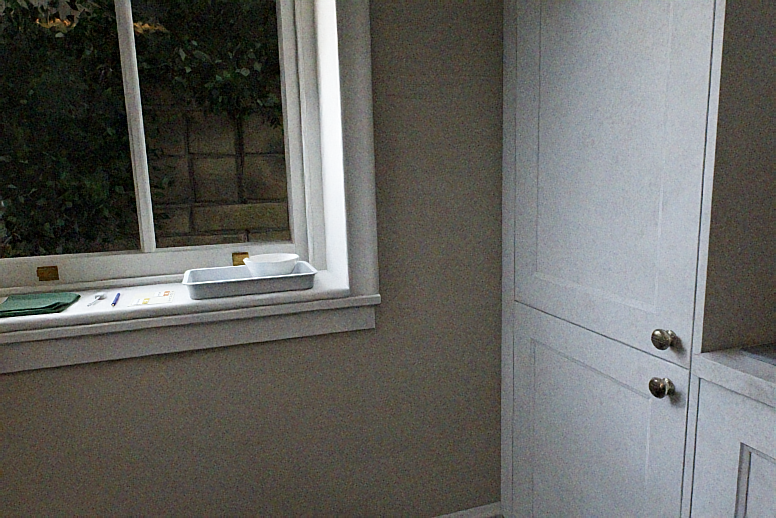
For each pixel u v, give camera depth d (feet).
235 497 4.682
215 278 4.948
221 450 4.580
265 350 4.571
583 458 4.248
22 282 4.740
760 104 2.945
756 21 2.849
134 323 4.111
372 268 4.684
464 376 5.232
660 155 3.282
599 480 4.082
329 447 4.893
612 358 3.794
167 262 5.094
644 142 3.394
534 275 4.670
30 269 4.744
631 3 3.404
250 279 4.367
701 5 2.901
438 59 4.669
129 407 4.291
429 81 4.673
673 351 3.272
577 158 4.025
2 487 4.087
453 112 4.786
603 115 3.725
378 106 4.564
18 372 4.005
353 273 4.678
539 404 4.790
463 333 5.156
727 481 2.985
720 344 3.123
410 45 4.572
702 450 3.128
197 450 4.515
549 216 4.420
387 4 4.459
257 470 4.709
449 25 4.654
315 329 4.629
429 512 5.339
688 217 3.090
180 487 4.517
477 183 4.965
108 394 4.227
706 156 2.946
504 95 4.878
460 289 5.075
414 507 5.275
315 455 4.861
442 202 4.883
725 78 2.841
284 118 5.272
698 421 3.138
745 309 3.144
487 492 5.527
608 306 3.790
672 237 3.210
